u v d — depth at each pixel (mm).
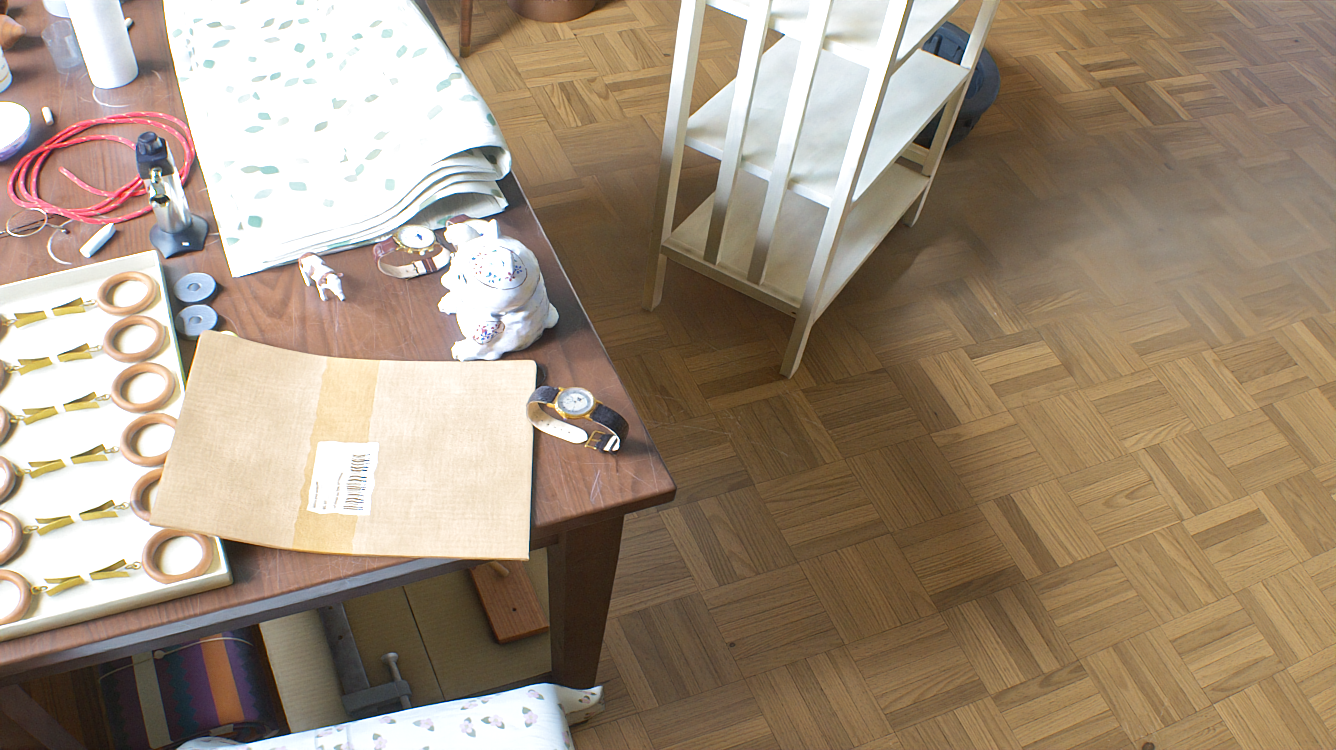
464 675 1489
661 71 2540
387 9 1264
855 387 2024
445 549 926
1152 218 2395
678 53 1608
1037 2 2900
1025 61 2715
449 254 1107
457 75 1190
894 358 2074
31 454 940
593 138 2374
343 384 1018
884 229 2072
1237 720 1674
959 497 1897
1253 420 2064
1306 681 1725
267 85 1254
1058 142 2525
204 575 889
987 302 2185
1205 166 2535
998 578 1805
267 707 1497
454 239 1031
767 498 1864
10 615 834
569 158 2330
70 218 1122
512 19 2620
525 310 1030
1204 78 2769
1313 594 1832
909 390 2031
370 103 1207
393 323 1074
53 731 1085
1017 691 1682
